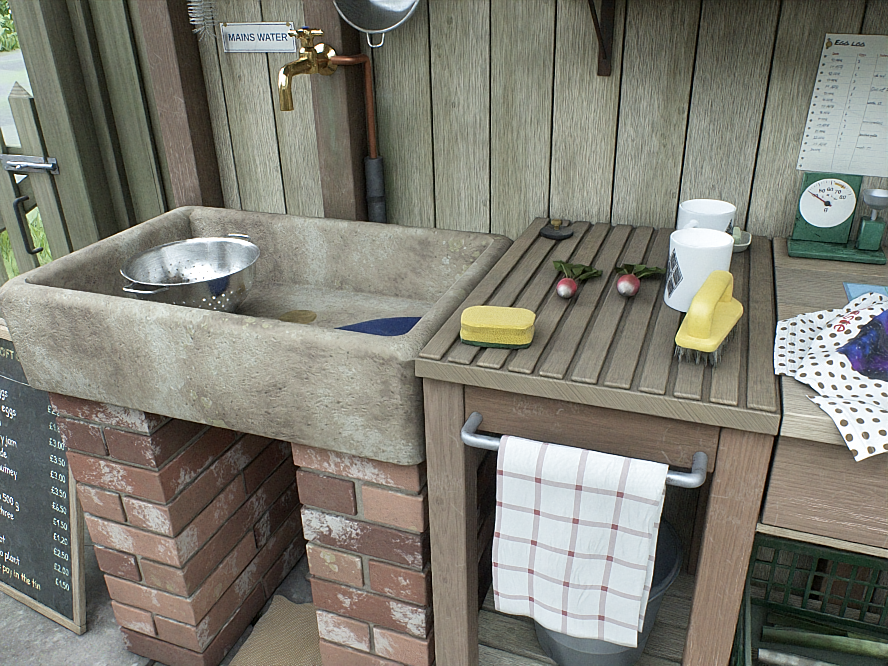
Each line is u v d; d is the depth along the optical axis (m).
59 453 1.568
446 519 1.043
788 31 1.149
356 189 1.463
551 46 1.281
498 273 1.158
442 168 1.450
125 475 1.328
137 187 1.892
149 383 1.154
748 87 1.201
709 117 1.241
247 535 1.591
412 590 1.187
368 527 1.161
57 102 1.746
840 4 1.111
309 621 1.628
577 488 0.858
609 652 1.235
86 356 1.178
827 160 1.204
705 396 0.824
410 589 1.188
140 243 1.439
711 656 0.978
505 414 0.935
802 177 1.184
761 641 1.325
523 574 0.951
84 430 1.315
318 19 1.331
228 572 1.535
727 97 1.218
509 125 1.366
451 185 1.458
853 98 1.154
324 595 1.271
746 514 0.869
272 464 1.647
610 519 0.862
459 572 1.078
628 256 1.210
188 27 1.488
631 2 1.210
